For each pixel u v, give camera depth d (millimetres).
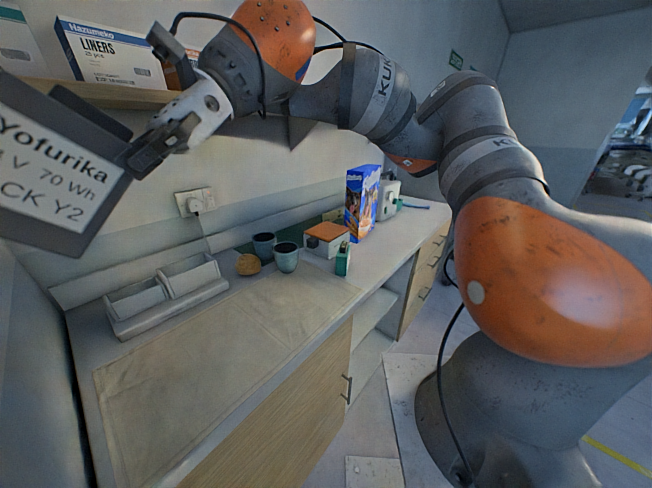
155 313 581
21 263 553
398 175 1745
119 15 548
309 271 804
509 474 305
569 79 3360
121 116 605
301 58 369
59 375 429
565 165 3699
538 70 3521
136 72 466
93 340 543
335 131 1254
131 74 461
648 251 198
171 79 546
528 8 2842
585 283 198
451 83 445
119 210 663
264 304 654
